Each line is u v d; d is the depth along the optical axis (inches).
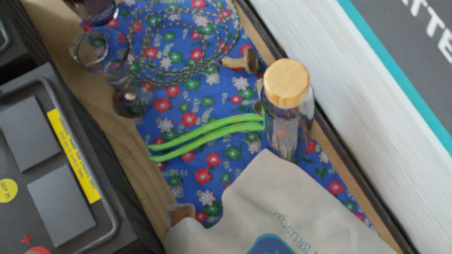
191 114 36.95
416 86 18.26
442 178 24.76
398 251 34.19
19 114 28.08
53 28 38.98
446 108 17.17
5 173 27.23
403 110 24.81
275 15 35.37
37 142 27.59
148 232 31.56
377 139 29.90
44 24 39.07
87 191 26.99
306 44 32.64
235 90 37.60
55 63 38.07
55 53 38.33
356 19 19.86
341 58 28.55
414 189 28.69
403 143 26.82
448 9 14.33
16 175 27.21
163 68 38.05
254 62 37.17
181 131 36.54
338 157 36.16
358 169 36.20
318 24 29.06
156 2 39.81
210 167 35.74
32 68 30.83
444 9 14.50
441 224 27.76
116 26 39.09
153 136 36.38
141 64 37.95
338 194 35.30
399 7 16.60
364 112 29.58
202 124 36.73
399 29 17.31
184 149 35.82
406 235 34.07
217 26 39.23
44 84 28.69
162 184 35.34
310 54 32.93
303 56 34.42
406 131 25.73
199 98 37.35
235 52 38.57
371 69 25.72
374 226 34.68
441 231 28.26
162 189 35.23
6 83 28.88
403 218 32.87
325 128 35.82
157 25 39.17
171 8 39.66
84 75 37.80
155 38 38.82
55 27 39.01
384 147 29.55
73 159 27.52
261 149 36.22
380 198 35.05
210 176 35.54
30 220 26.48
